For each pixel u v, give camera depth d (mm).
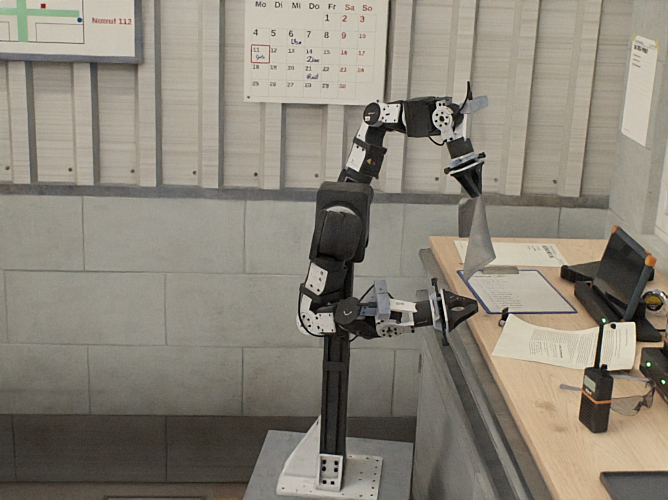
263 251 3297
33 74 3120
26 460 3468
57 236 3240
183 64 3139
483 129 3257
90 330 3342
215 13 3068
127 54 3078
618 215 3231
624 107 3179
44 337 3340
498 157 3288
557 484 1755
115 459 3487
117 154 3210
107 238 3252
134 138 3198
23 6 3018
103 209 3223
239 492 3484
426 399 3087
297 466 2650
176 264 3292
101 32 3054
